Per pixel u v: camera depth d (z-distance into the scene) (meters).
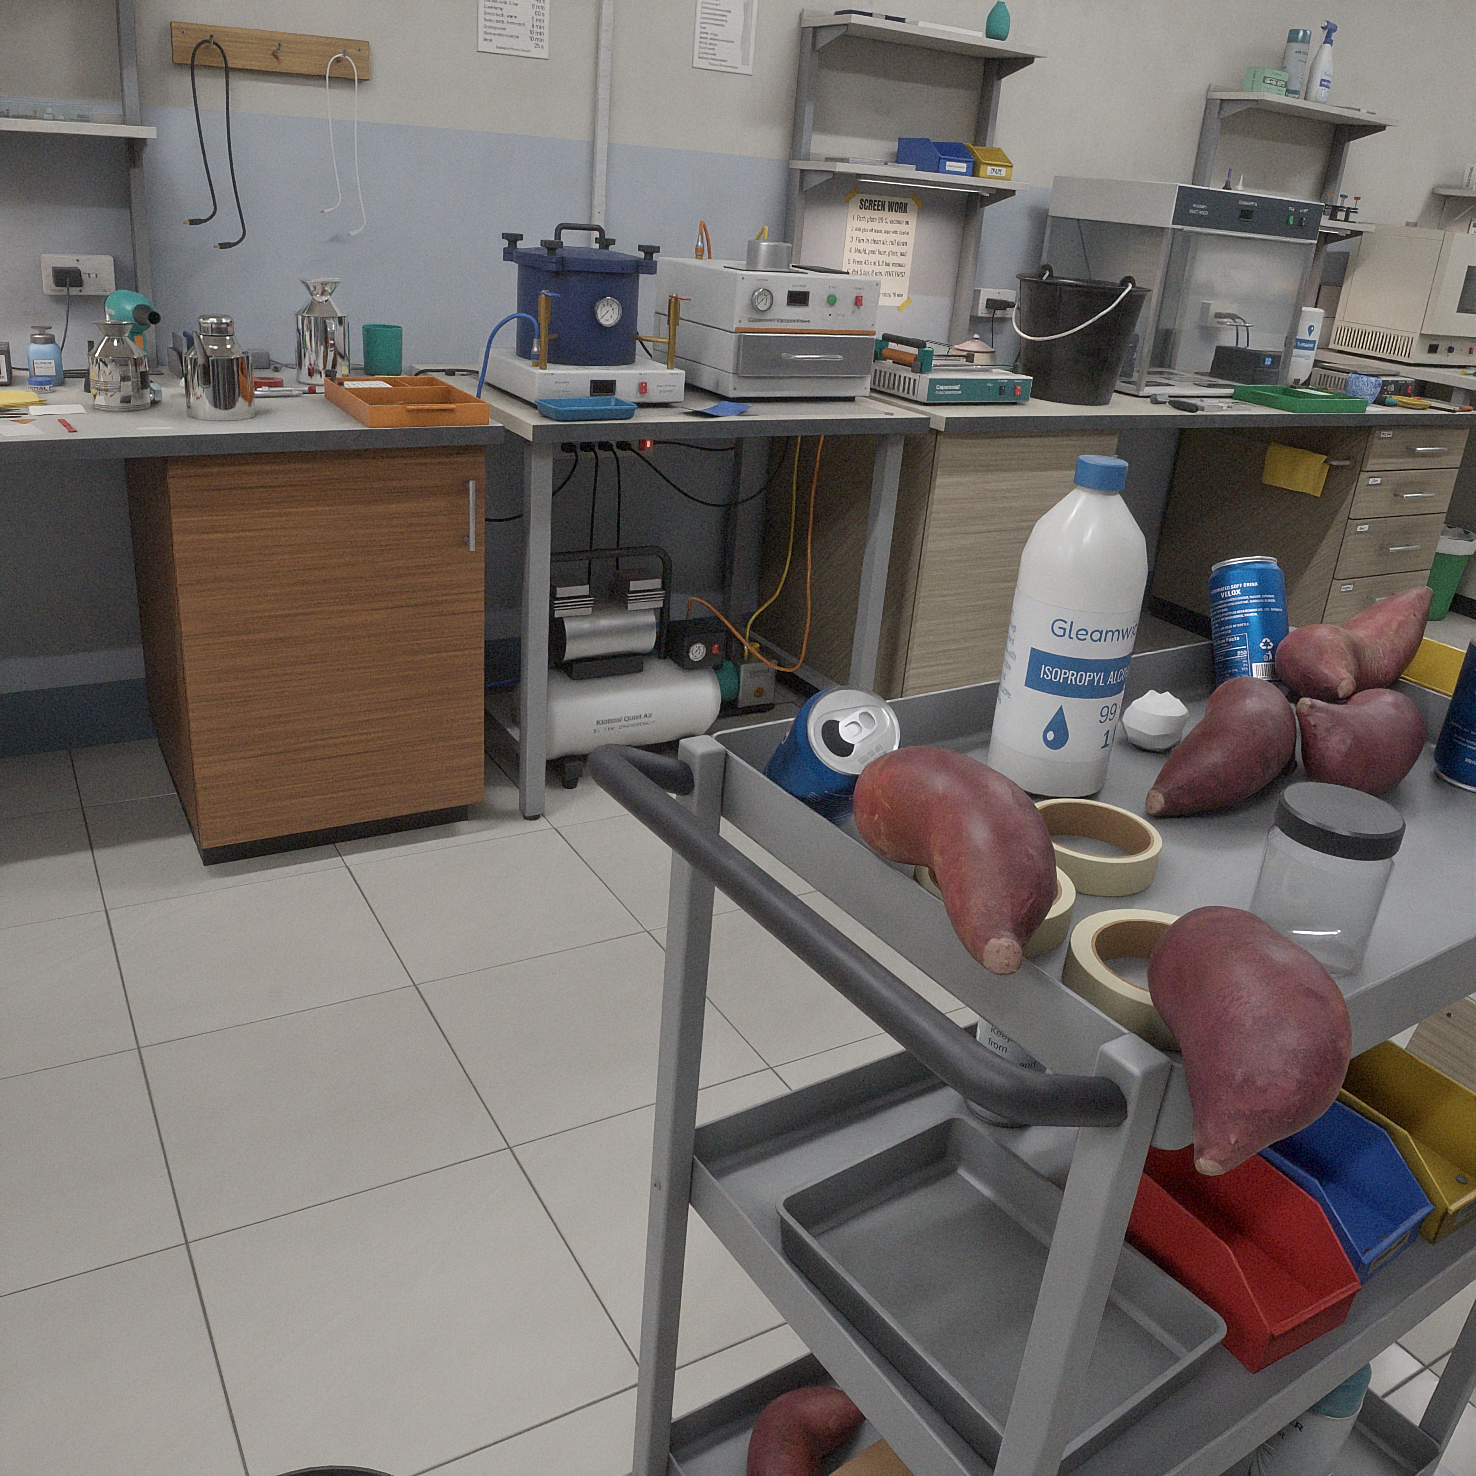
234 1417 1.266
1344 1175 1.031
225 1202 1.533
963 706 0.978
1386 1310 0.922
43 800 2.423
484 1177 1.612
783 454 3.054
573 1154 1.665
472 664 2.293
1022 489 2.806
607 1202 1.591
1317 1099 0.492
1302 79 3.511
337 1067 1.784
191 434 1.885
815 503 3.068
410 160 2.541
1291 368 3.457
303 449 1.974
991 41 2.873
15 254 2.257
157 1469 1.204
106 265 2.308
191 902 2.140
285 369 2.510
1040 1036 0.623
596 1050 1.869
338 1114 1.696
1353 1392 1.030
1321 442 3.523
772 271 2.471
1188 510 3.955
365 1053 1.818
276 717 2.145
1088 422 2.790
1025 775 0.900
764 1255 0.889
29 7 2.125
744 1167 1.017
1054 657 0.863
